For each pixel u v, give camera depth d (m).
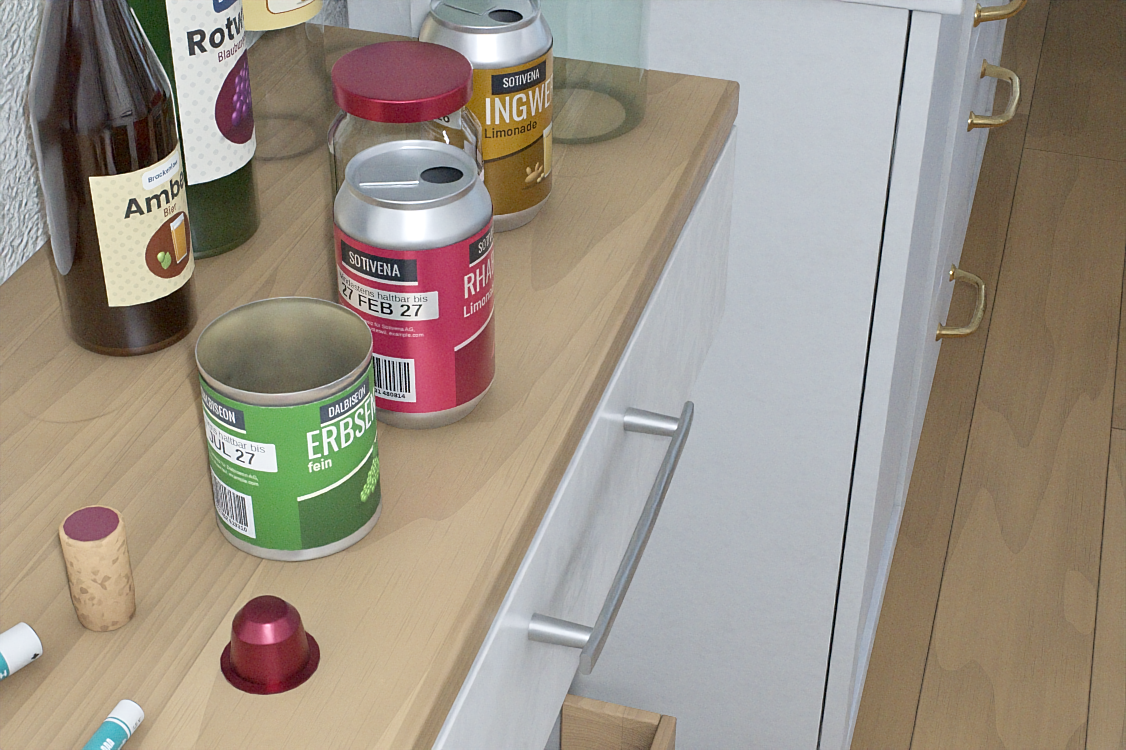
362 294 0.754
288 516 0.709
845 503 1.336
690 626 1.447
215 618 0.695
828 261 1.229
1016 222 2.554
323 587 0.710
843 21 1.133
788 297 1.254
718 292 1.137
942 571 1.939
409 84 0.810
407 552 0.728
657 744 1.362
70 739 0.643
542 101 0.903
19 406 0.807
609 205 0.962
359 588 0.710
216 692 0.663
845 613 1.396
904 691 1.790
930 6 1.101
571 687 1.522
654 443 1.008
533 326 0.865
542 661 0.824
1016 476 2.076
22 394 0.814
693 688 1.483
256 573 0.717
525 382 0.827
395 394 0.776
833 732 1.468
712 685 1.475
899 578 1.928
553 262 0.913
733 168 1.111
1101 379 2.238
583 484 0.844
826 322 1.256
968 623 1.872
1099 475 2.079
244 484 0.704
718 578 1.411
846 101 1.162
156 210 0.803
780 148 1.193
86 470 0.769
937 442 2.127
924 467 2.088
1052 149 2.738
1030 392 2.213
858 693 1.611
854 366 1.269
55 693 0.661
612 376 0.879
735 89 1.080
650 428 0.910
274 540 0.716
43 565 0.719
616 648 1.483
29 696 0.660
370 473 0.725
